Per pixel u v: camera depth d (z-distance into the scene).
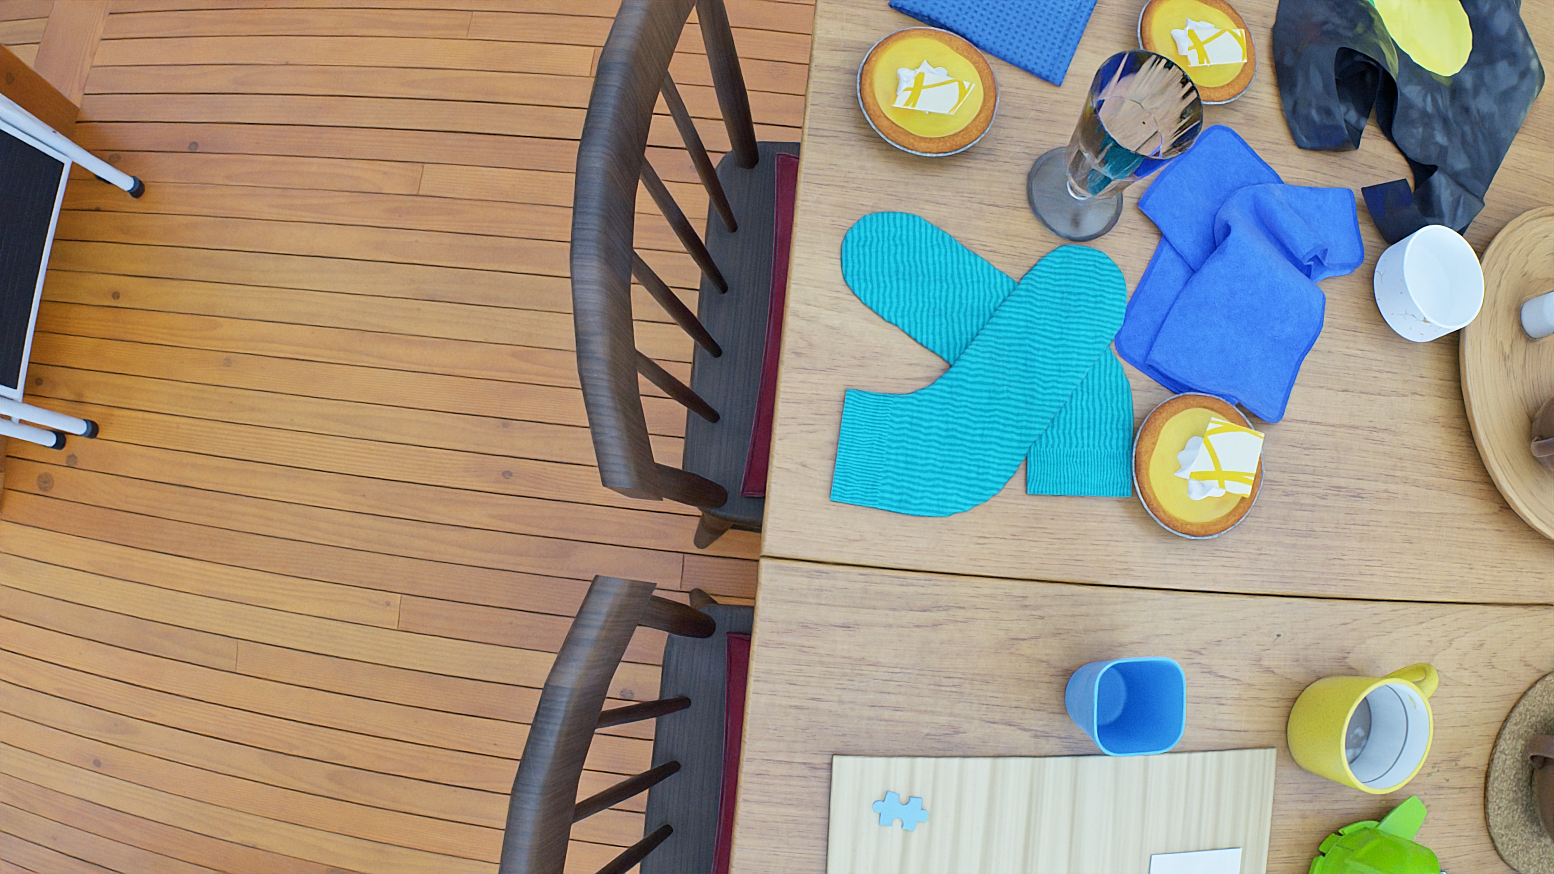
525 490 1.559
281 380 1.568
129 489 1.531
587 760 1.503
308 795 1.474
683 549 1.556
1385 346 0.861
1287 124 0.888
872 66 0.849
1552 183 0.897
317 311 1.587
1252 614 0.821
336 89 1.643
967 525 0.824
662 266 1.617
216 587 1.515
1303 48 0.868
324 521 1.539
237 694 1.492
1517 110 0.889
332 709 1.497
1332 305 0.864
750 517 1.118
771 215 1.167
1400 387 0.856
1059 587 0.819
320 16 1.663
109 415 1.547
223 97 1.635
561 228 1.620
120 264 1.585
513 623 1.529
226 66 1.644
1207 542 0.829
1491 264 0.847
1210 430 0.795
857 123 0.870
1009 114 0.876
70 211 1.596
